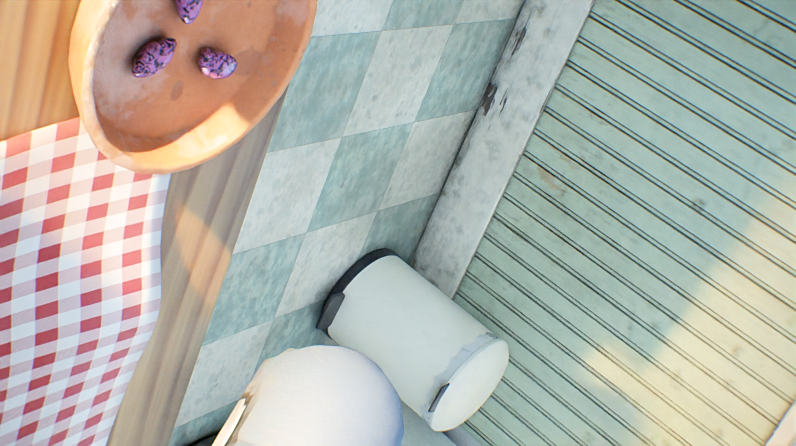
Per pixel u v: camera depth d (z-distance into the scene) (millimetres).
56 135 392
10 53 357
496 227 2407
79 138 402
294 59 442
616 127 2177
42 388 474
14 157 382
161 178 453
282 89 447
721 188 2064
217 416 2296
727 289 2094
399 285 2325
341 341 2372
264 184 1908
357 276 2340
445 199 2472
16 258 415
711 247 2099
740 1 1970
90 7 357
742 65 1988
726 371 2129
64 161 403
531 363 2422
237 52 433
